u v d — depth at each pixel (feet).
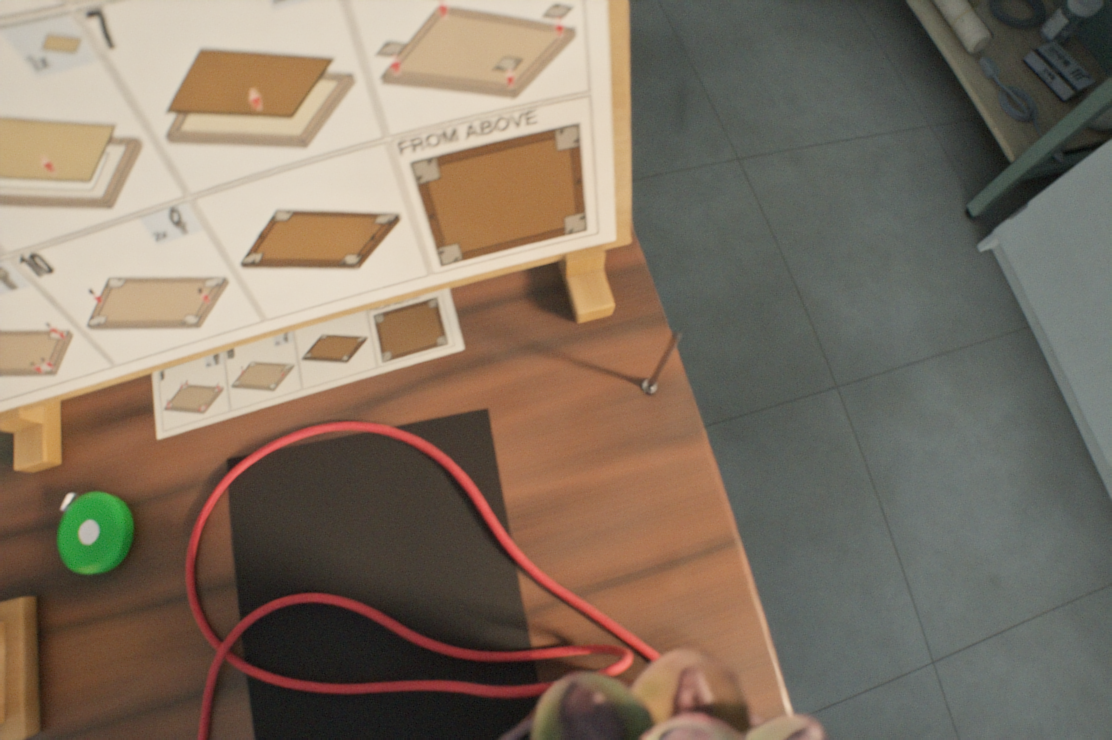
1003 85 3.960
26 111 0.674
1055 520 3.705
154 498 1.094
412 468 1.117
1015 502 3.744
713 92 4.721
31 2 0.597
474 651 1.012
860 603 3.564
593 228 1.095
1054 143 3.470
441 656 1.019
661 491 1.110
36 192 0.751
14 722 0.932
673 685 0.622
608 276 1.237
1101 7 4.083
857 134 4.627
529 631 1.036
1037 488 3.772
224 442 1.130
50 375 0.996
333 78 0.767
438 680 1.006
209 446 1.127
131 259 0.877
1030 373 4.024
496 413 1.151
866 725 3.342
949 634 3.495
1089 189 3.239
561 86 0.866
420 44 0.765
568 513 1.097
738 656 1.022
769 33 4.949
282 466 1.115
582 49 0.828
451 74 0.809
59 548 1.023
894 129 4.656
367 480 1.109
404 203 0.953
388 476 1.112
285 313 1.054
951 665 3.438
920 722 3.340
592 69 0.856
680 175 4.465
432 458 1.123
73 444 1.124
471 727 0.983
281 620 1.031
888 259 4.281
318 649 1.018
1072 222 3.404
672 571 1.067
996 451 3.851
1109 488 3.746
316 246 0.967
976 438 3.878
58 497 1.091
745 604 1.049
